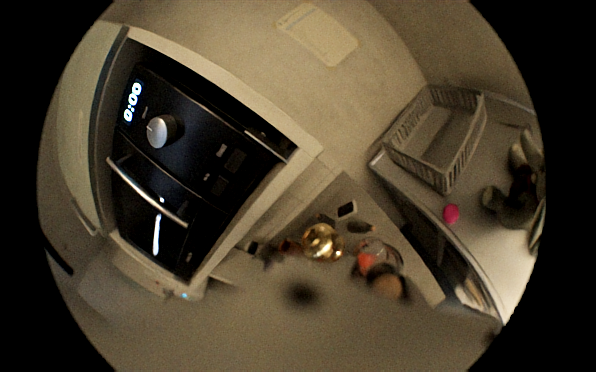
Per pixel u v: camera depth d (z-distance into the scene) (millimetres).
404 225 949
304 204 711
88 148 74
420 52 307
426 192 298
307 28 340
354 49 389
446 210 209
